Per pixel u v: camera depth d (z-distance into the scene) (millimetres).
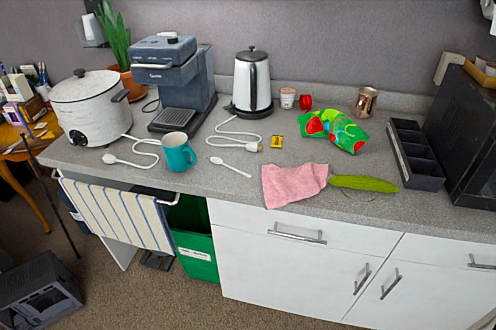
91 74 839
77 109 770
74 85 784
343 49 936
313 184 690
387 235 685
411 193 677
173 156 731
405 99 967
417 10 782
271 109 1002
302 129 871
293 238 728
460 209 625
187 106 971
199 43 1066
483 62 601
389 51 893
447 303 834
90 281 1424
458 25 765
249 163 795
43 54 1303
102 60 1238
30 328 1184
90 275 1453
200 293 1373
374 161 783
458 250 652
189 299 1349
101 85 800
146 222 875
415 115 985
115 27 1030
